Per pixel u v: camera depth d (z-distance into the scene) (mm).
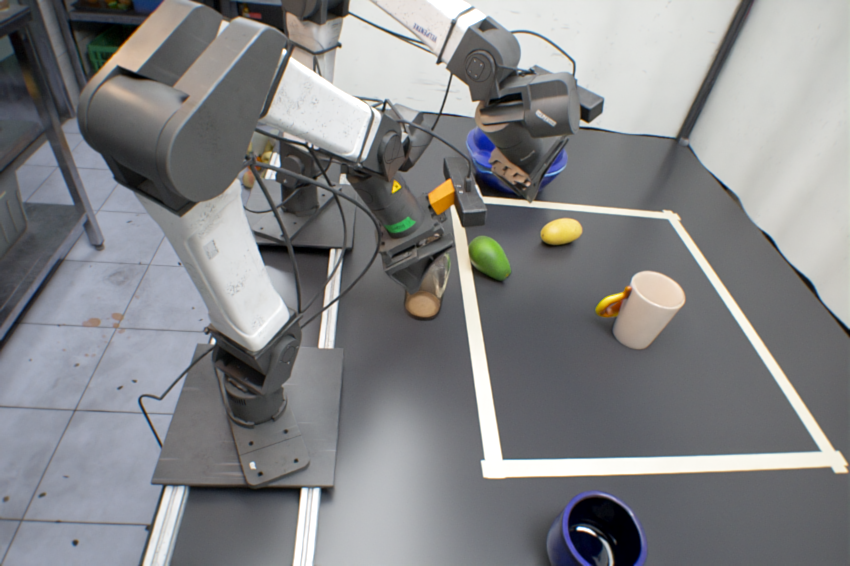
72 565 1164
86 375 1547
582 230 1017
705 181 1252
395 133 528
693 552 567
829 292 937
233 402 550
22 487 1276
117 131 301
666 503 608
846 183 909
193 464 544
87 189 2230
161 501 535
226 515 535
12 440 1362
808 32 1007
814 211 979
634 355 783
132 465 1364
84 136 321
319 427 597
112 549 1204
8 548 1168
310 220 878
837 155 936
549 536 530
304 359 667
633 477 629
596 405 704
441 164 1138
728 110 1230
